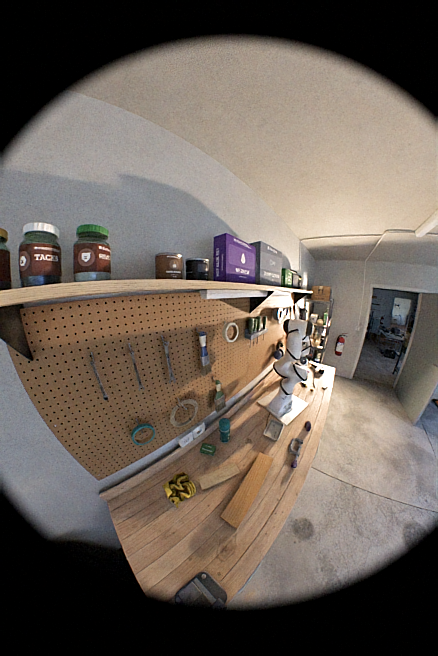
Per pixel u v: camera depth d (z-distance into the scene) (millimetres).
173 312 503
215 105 207
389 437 1019
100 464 291
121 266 354
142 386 403
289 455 595
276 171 559
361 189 518
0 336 83
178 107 197
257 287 551
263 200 865
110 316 338
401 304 6877
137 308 399
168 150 328
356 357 2332
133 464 417
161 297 457
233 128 311
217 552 174
